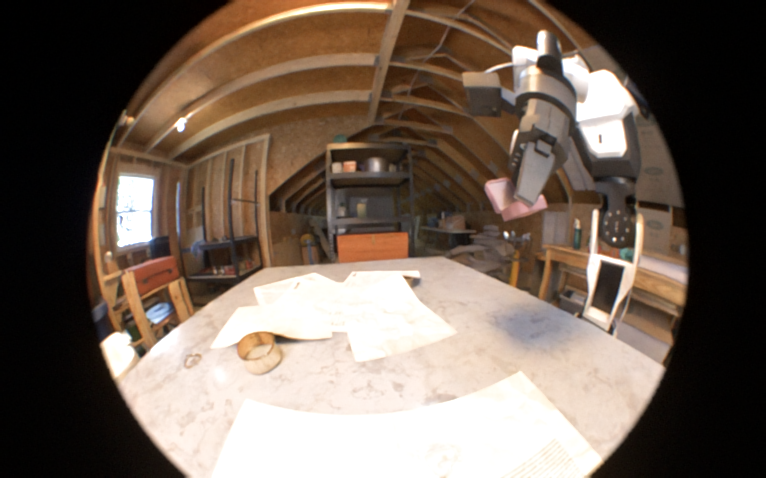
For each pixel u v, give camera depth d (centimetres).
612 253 43.2
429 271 52.4
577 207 146.9
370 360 17.8
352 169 162.6
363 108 177.1
